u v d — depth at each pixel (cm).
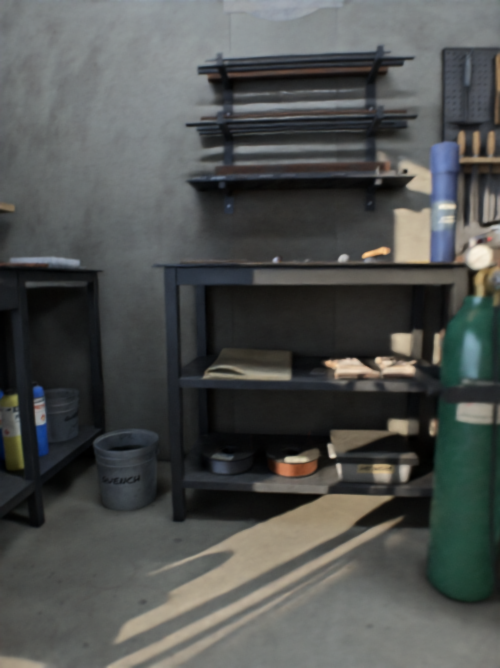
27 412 137.1
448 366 104.7
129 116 182.4
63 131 186.1
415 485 139.6
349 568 121.9
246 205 182.1
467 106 164.6
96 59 180.8
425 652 91.6
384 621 101.4
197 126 167.7
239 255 185.0
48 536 137.5
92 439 183.1
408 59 155.0
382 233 177.9
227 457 151.3
